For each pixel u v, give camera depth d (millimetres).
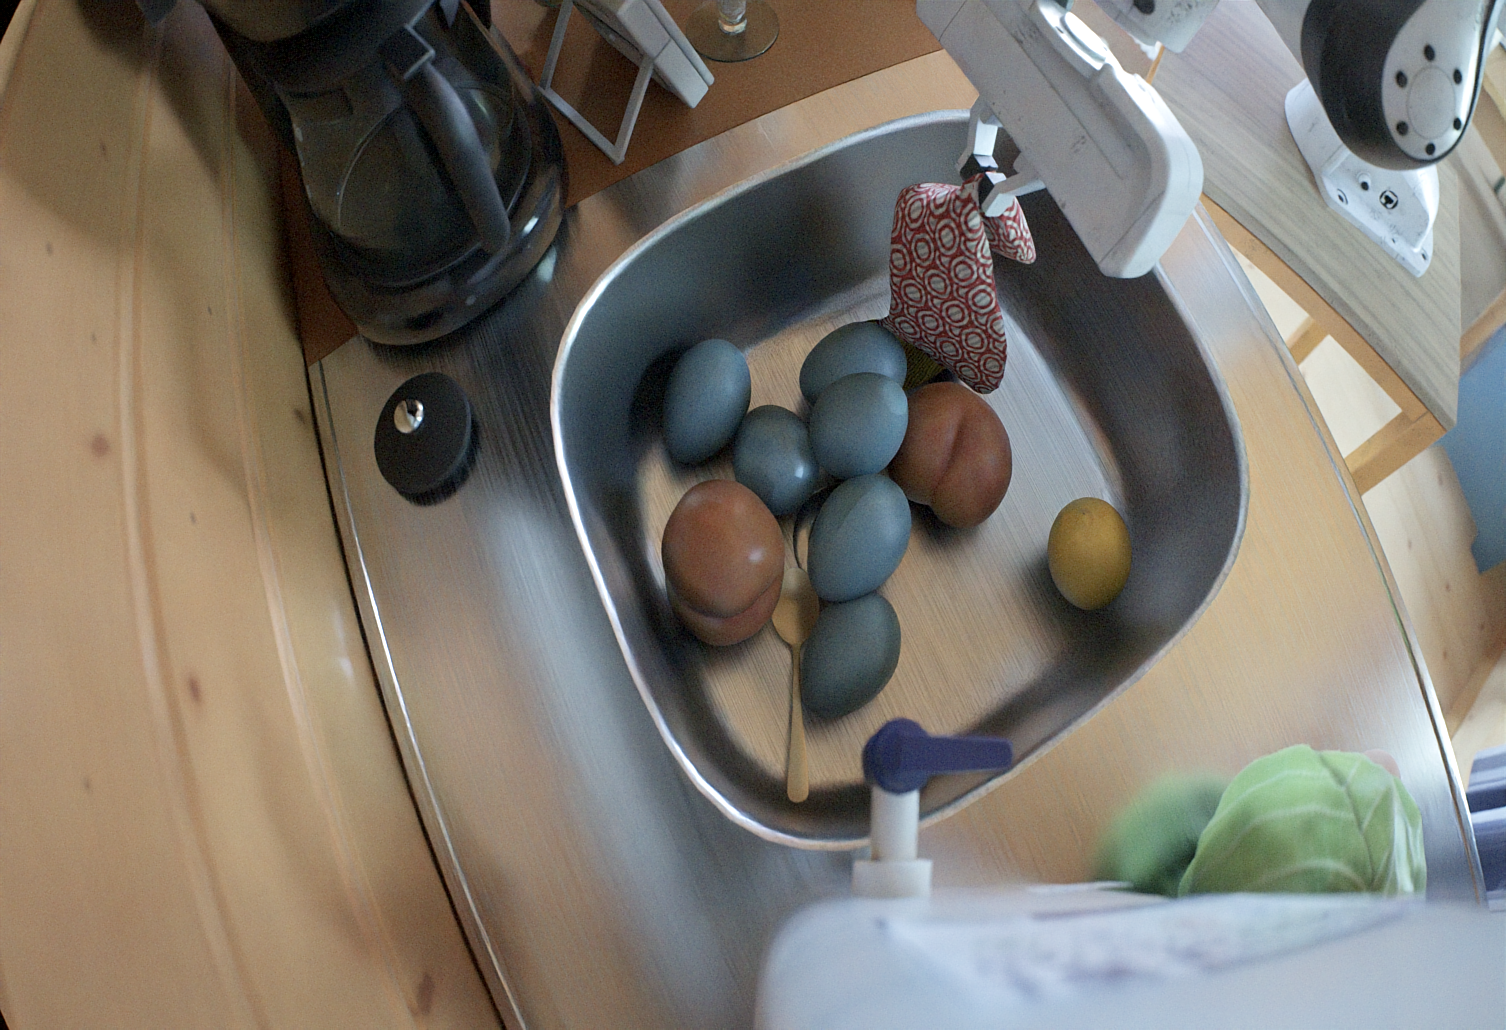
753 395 607
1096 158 368
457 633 407
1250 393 454
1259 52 667
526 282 463
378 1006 251
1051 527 541
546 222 444
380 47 293
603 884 376
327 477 439
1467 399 1275
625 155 488
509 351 450
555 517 425
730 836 384
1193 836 382
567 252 468
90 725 150
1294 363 459
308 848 256
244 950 185
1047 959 138
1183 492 512
